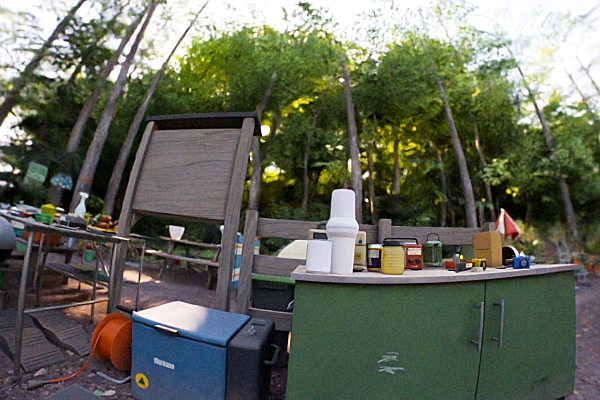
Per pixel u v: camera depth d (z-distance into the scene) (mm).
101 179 7367
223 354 657
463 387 499
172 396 598
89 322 1088
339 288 639
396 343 574
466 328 564
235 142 1490
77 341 789
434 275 644
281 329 1106
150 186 1431
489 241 900
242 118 1527
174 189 1413
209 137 1516
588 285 2403
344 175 8814
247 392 607
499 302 576
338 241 735
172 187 1418
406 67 5939
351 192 793
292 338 599
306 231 1264
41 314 805
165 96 8445
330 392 538
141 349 655
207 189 1400
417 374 534
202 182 1416
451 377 517
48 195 3726
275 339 1187
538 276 583
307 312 622
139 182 1446
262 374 696
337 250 729
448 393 500
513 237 3616
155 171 1464
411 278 616
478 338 518
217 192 1390
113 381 643
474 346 541
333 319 611
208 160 1462
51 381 487
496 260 857
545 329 518
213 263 3243
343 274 695
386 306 612
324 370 562
